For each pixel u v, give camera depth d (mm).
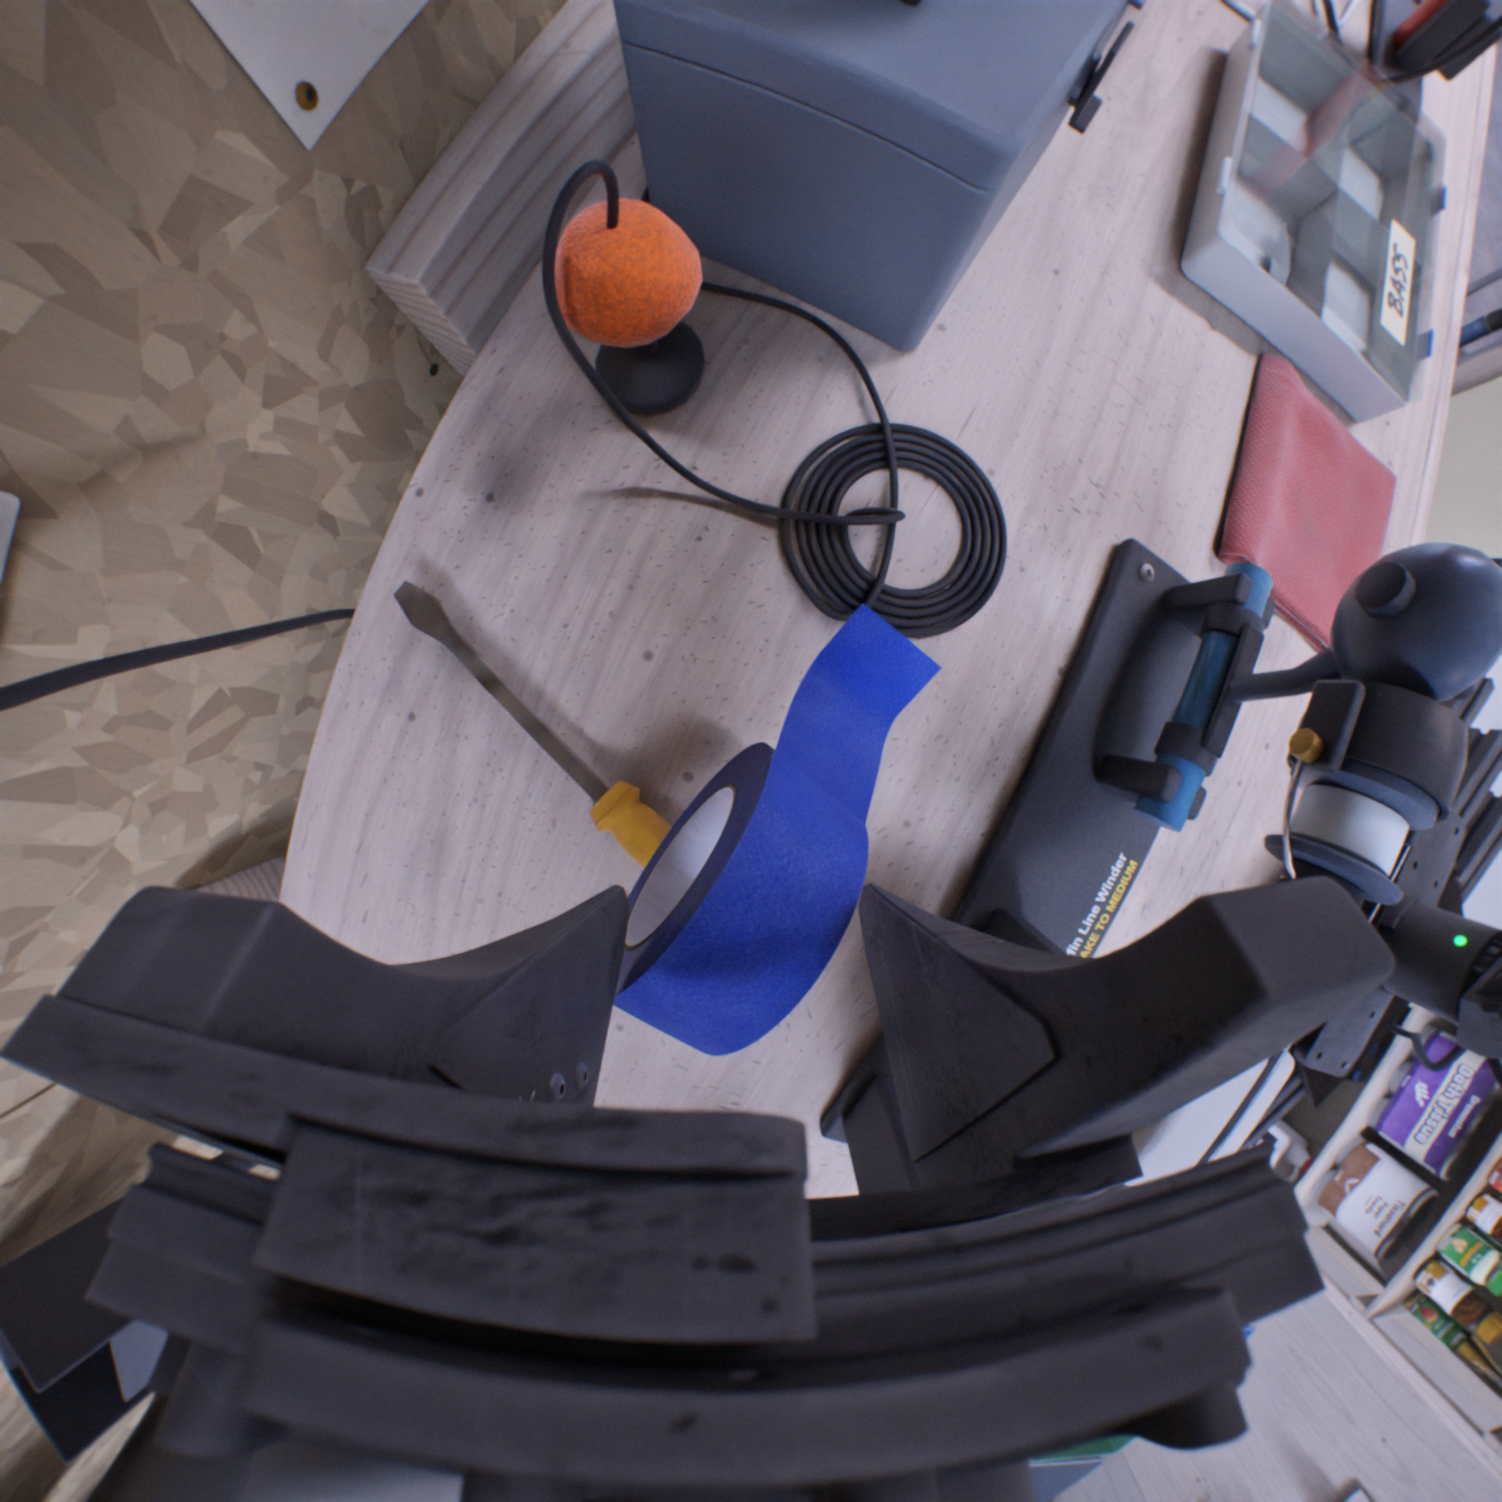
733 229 188
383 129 124
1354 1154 863
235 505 164
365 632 234
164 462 126
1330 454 232
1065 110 161
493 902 252
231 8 65
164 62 63
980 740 252
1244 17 190
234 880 237
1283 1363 827
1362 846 107
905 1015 107
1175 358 230
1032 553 242
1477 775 240
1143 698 240
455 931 254
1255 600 185
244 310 124
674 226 140
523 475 228
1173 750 197
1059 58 99
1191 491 240
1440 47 161
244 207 103
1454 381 890
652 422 228
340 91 102
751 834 127
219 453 146
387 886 250
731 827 138
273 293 130
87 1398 111
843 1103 262
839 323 224
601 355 207
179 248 94
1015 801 249
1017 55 99
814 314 223
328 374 175
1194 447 237
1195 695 196
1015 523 240
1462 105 197
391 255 156
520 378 222
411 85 120
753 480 233
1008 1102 65
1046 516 240
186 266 99
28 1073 127
